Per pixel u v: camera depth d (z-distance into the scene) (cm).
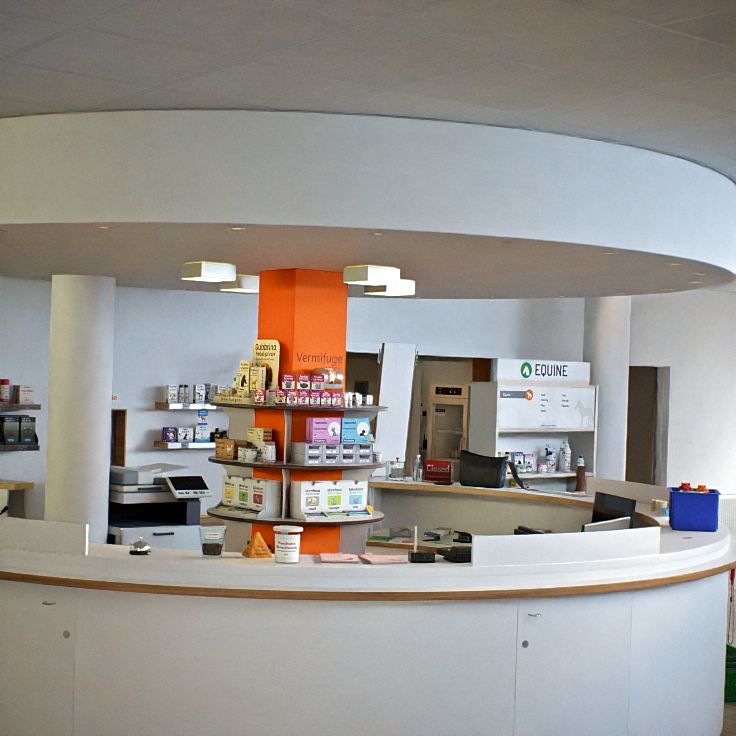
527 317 1233.4
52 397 843.6
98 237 593.2
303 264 705.7
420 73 447.6
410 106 502.9
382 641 523.7
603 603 565.1
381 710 523.8
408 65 436.6
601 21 375.2
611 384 1162.0
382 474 998.5
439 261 661.5
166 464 913.7
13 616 542.6
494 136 536.4
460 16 375.1
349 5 367.6
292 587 517.5
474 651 534.4
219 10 376.7
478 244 571.9
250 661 519.1
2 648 545.0
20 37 414.0
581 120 518.8
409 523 977.9
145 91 490.2
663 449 1362.6
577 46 404.3
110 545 563.3
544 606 547.8
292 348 730.5
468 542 906.8
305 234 553.5
